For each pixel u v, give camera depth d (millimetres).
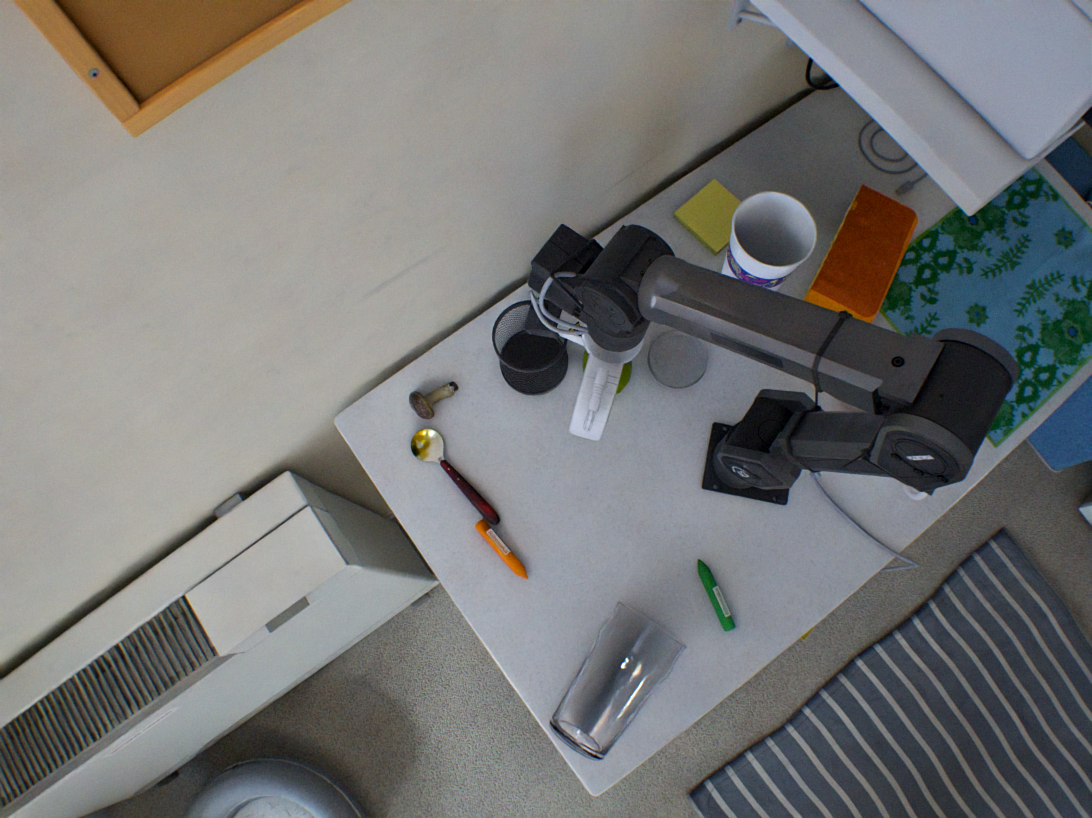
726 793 1425
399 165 606
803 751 1439
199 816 1340
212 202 503
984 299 907
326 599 983
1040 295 905
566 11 569
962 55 500
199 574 895
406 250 725
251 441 849
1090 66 414
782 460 687
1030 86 465
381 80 510
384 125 553
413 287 796
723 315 543
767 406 732
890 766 1425
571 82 658
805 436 642
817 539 840
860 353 480
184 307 577
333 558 891
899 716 1451
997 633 1483
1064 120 460
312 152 527
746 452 704
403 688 1514
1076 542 1529
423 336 915
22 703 858
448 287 848
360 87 503
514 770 1463
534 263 671
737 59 815
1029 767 1405
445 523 861
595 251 670
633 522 853
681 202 957
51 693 863
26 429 561
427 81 541
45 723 918
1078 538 1531
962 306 905
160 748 1135
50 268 451
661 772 1451
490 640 825
